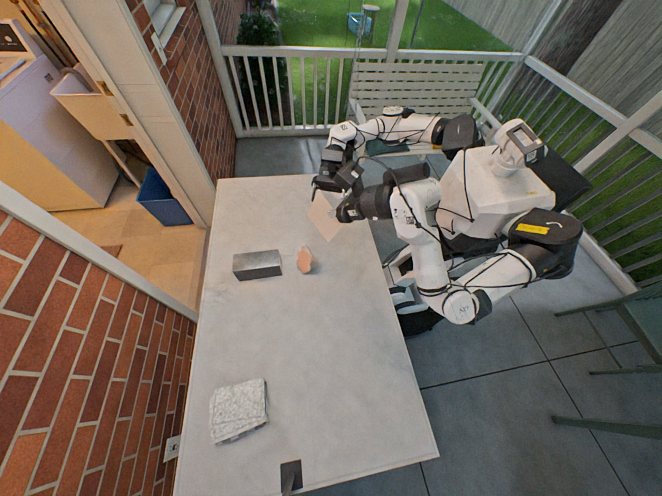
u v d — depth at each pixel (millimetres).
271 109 3070
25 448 460
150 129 1270
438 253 506
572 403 1502
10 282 465
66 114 1768
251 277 944
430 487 1237
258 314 891
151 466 794
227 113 2418
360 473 670
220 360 797
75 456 552
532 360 1628
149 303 875
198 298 1684
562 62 3469
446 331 1692
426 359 1579
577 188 603
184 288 1720
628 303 1422
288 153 2656
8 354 449
